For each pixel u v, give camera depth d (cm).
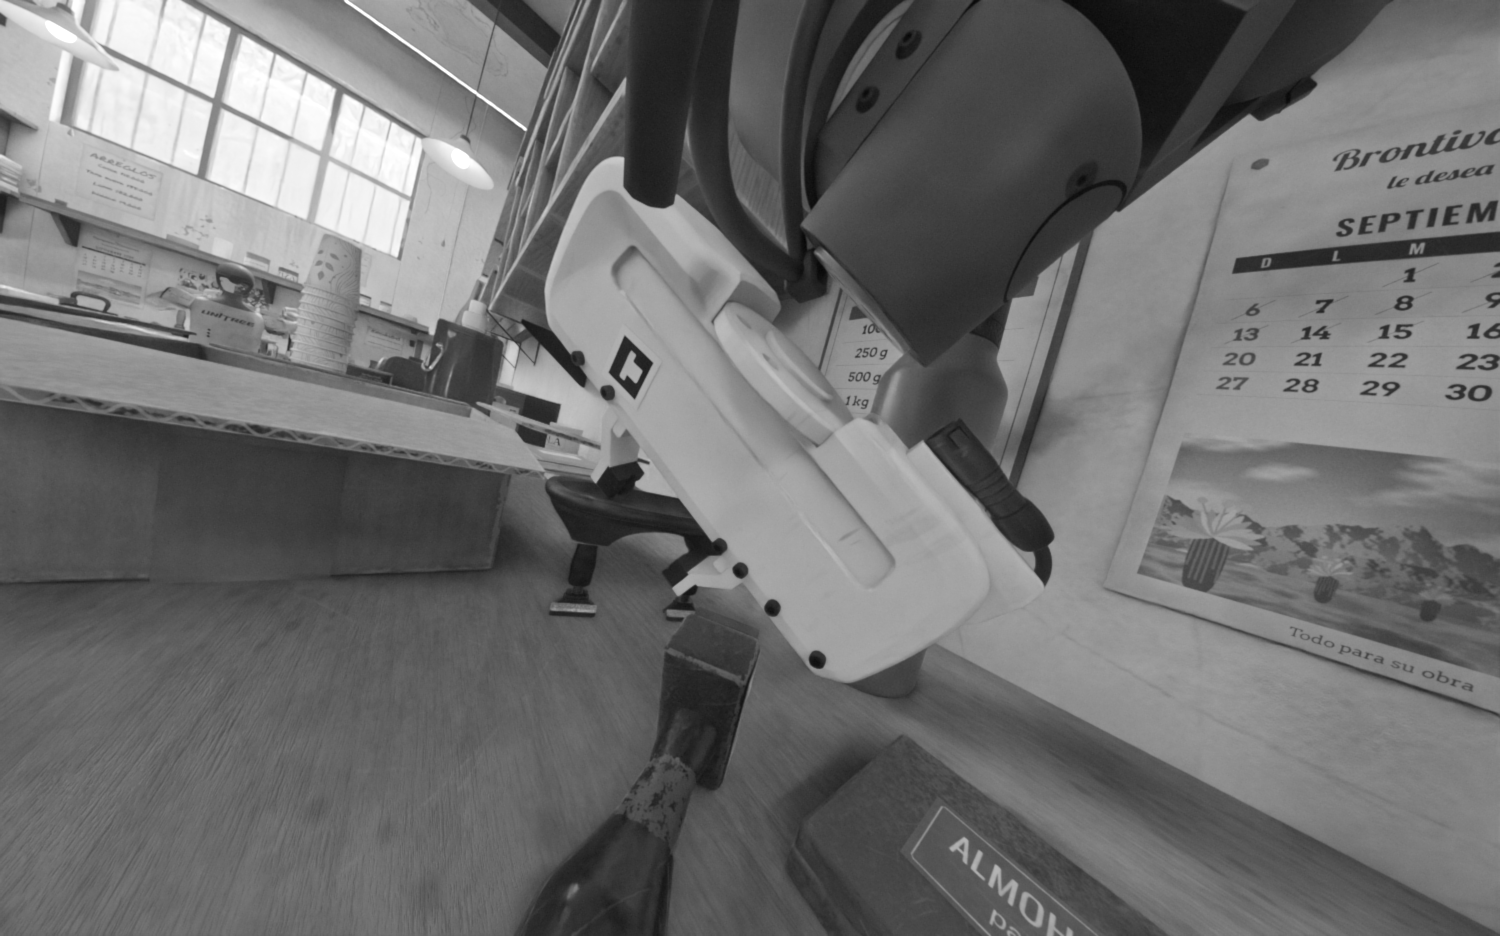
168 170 158.1
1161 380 21.2
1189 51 5.4
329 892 6.1
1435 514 13.6
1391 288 15.0
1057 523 24.1
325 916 5.8
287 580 14.4
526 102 228.3
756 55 8.7
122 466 10.9
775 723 14.3
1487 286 13.1
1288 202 17.7
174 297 129.0
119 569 11.3
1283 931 9.8
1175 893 10.6
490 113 236.7
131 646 9.4
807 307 44.5
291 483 14.0
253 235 182.7
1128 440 22.0
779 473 10.9
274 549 14.0
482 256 255.2
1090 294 24.3
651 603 22.1
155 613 10.7
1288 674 16.3
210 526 12.6
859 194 7.1
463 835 7.7
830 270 8.9
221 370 11.0
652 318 11.7
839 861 8.0
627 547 31.7
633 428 13.1
